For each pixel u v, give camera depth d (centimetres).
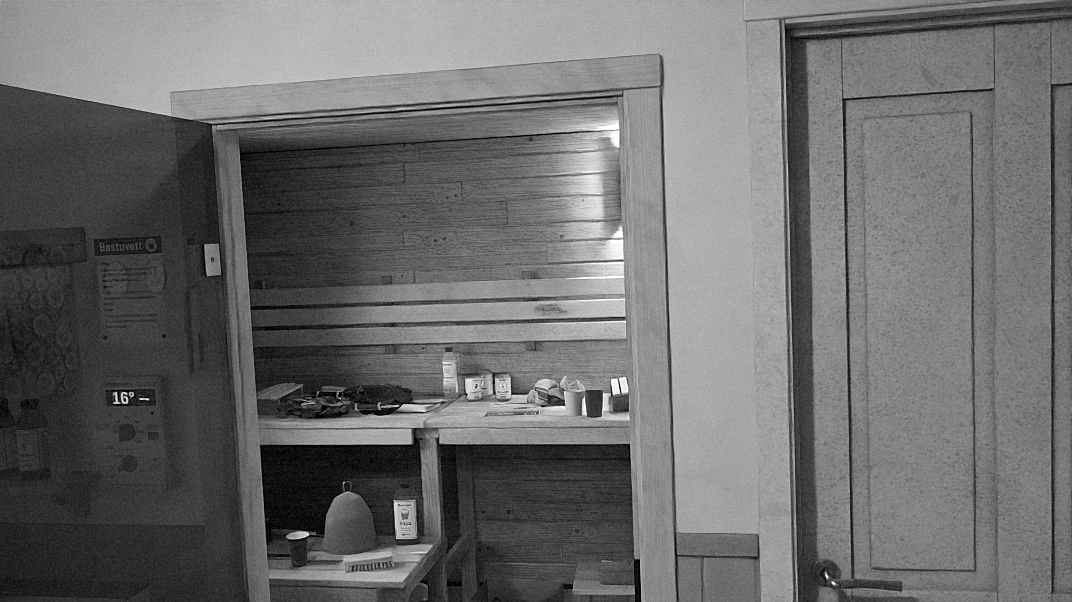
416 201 415.1
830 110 167.9
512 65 168.5
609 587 367.5
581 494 412.8
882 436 171.5
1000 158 163.5
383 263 420.4
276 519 440.6
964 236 166.1
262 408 390.2
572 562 416.2
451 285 411.1
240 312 191.8
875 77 166.2
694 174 165.6
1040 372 165.2
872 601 174.0
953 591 171.2
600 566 372.0
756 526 168.9
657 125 164.8
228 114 179.0
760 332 164.6
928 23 160.9
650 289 167.4
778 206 162.2
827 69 167.4
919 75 164.8
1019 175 163.1
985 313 167.3
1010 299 165.1
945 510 170.6
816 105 168.2
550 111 327.2
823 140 168.5
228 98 178.7
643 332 168.3
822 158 168.8
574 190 402.0
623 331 399.1
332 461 432.9
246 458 192.5
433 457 365.9
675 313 168.3
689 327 168.1
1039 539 167.6
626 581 368.7
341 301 421.0
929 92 164.8
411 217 416.2
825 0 157.9
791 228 167.9
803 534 175.1
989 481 169.6
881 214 168.3
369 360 425.5
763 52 160.5
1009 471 167.6
